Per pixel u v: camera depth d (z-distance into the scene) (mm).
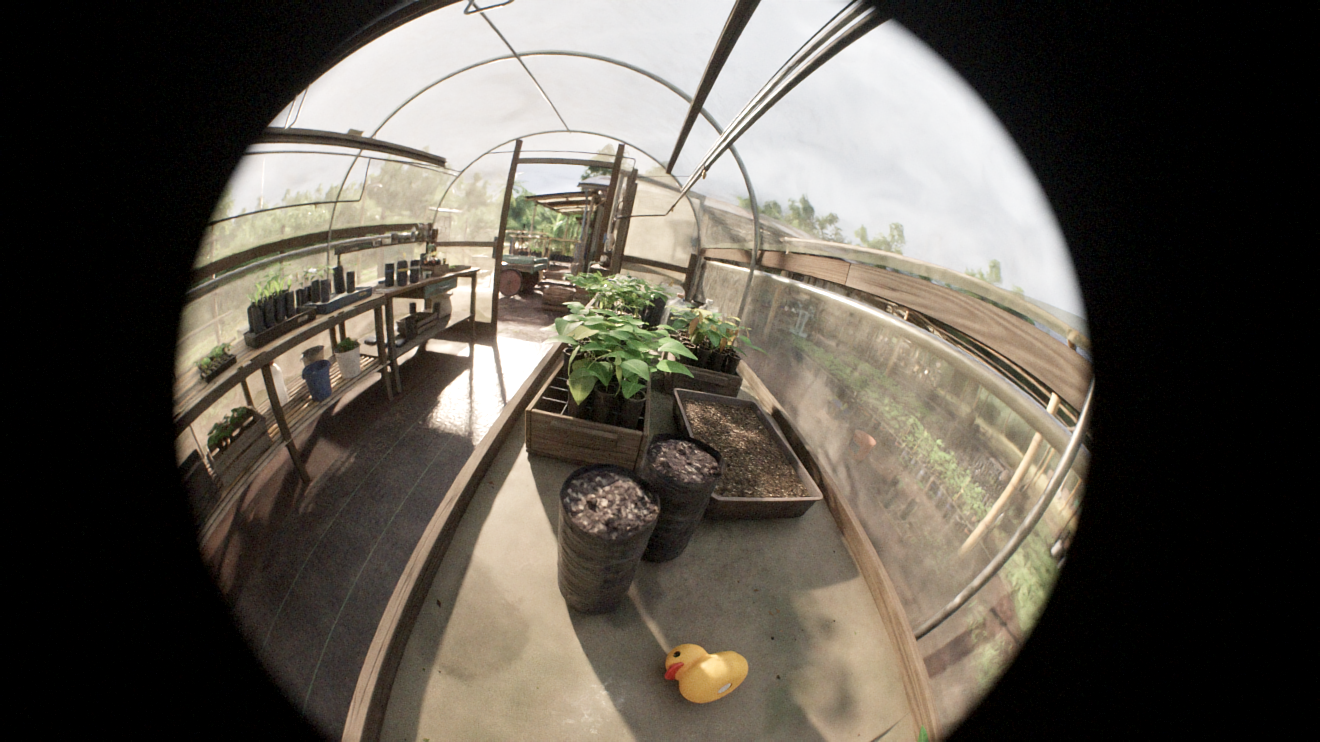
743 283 10366
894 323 554
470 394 2095
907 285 465
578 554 235
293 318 746
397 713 103
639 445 514
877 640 246
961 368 342
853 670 212
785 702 195
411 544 959
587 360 510
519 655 233
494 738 129
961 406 8800
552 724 164
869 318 663
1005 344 202
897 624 243
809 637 280
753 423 714
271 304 582
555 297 4581
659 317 1406
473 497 416
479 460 445
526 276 5767
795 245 4559
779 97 245
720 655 218
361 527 902
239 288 2932
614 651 262
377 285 1689
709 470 311
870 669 202
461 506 377
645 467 311
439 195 30124
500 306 4488
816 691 199
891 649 221
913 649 184
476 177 40339
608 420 525
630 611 314
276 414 686
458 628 236
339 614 512
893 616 260
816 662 241
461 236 20386
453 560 315
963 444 3088
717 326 865
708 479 300
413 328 2050
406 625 198
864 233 29267
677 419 715
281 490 754
